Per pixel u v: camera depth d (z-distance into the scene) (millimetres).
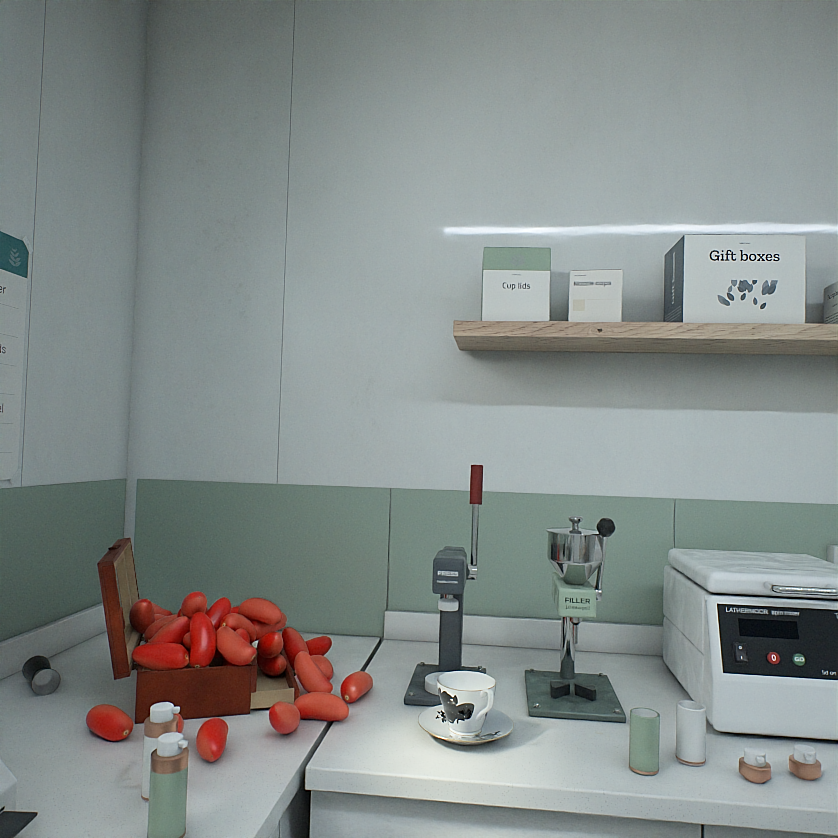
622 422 1482
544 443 1498
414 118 1559
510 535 1494
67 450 1378
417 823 903
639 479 1473
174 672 1039
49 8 1291
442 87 1555
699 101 1491
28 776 855
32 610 1280
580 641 1457
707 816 845
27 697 1112
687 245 1305
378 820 908
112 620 1015
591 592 1119
